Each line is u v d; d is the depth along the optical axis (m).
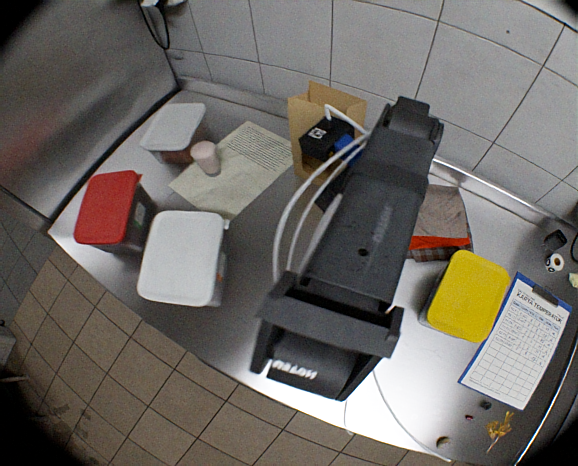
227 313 0.606
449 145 0.671
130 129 0.863
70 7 0.418
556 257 0.597
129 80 0.745
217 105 0.889
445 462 0.995
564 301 0.567
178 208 0.724
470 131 0.598
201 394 1.245
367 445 1.097
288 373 0.202
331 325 0.165
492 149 0.602
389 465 1.026
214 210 0.717
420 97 0.593
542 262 0.622
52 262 1.576
